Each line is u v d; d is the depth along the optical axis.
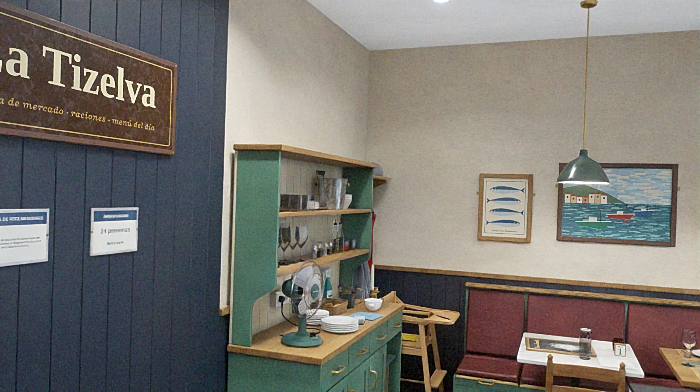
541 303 4.139
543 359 3.191
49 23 1.730
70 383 1.878
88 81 1.879
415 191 4.537
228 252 2.775
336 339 2.908
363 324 3.265
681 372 3.028
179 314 2.410
